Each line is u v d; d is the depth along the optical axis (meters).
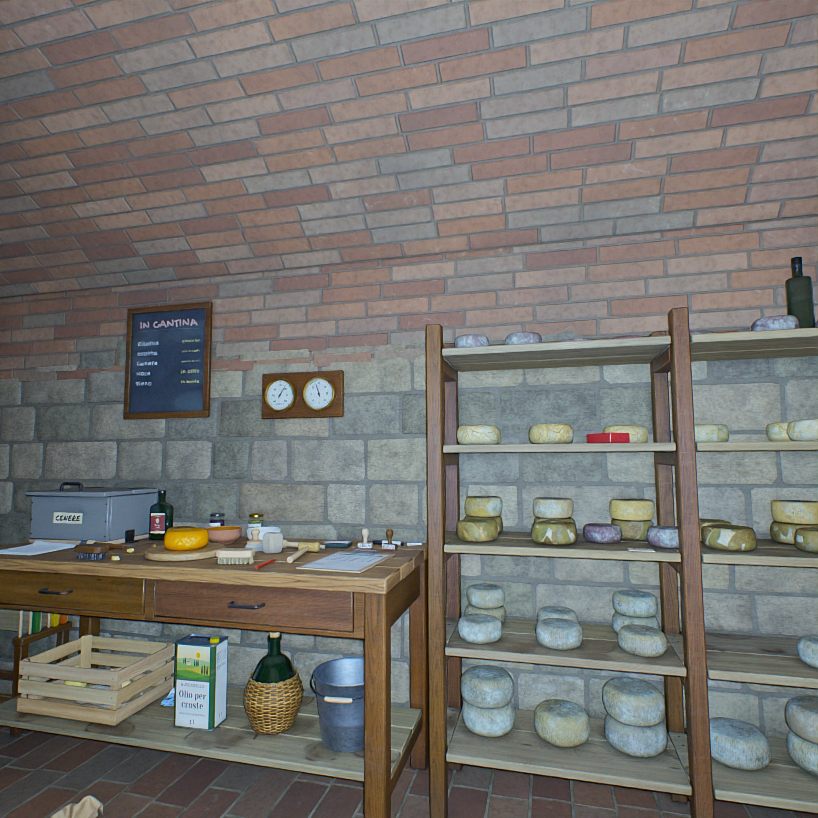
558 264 2.203
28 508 2.787
